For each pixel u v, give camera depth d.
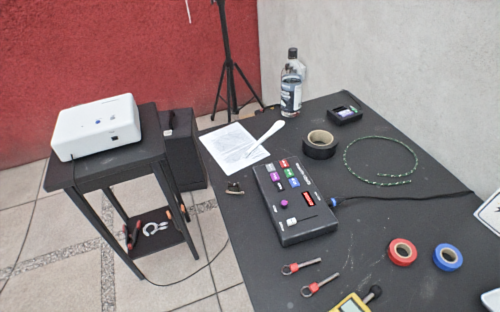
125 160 0.891
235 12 2.033
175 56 2.072
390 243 0.664
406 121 1.015
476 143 0.768
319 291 0.594
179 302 1.307
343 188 0.799
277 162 0.839
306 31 1.502
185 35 2.005
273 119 1.077
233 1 1.980
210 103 2.428
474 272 0.591
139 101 2.186
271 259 0.654
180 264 1.451
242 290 1.334
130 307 1.295
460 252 0.628
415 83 0.925
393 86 1.026
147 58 2.007
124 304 1.306
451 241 0.651
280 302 0.583
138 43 1.922
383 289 0.585
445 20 0.748
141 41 1.921
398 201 0.753
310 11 1.407
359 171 0.844
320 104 1.132
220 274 1.399
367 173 0.836
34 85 1.816
